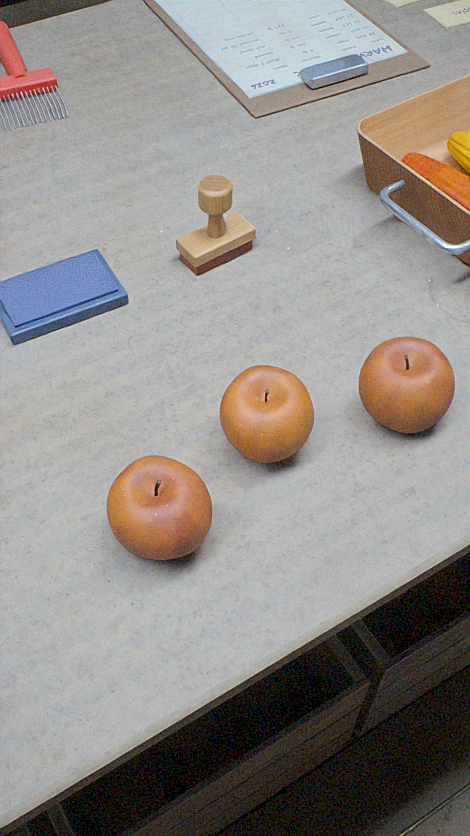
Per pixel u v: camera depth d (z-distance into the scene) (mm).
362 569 526
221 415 553
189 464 576
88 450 584
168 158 798
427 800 1187
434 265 703
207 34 934
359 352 641
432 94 764
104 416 602
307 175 781
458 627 1062
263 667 491
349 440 589
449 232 692
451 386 563
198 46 921
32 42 934
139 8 984
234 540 539
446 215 680
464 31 950
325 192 765
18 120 838
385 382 558
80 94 868
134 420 600
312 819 1171
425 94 759
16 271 699
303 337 651
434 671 1179
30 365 633
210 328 657
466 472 572
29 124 834
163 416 602
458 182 706
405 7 985
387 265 703
